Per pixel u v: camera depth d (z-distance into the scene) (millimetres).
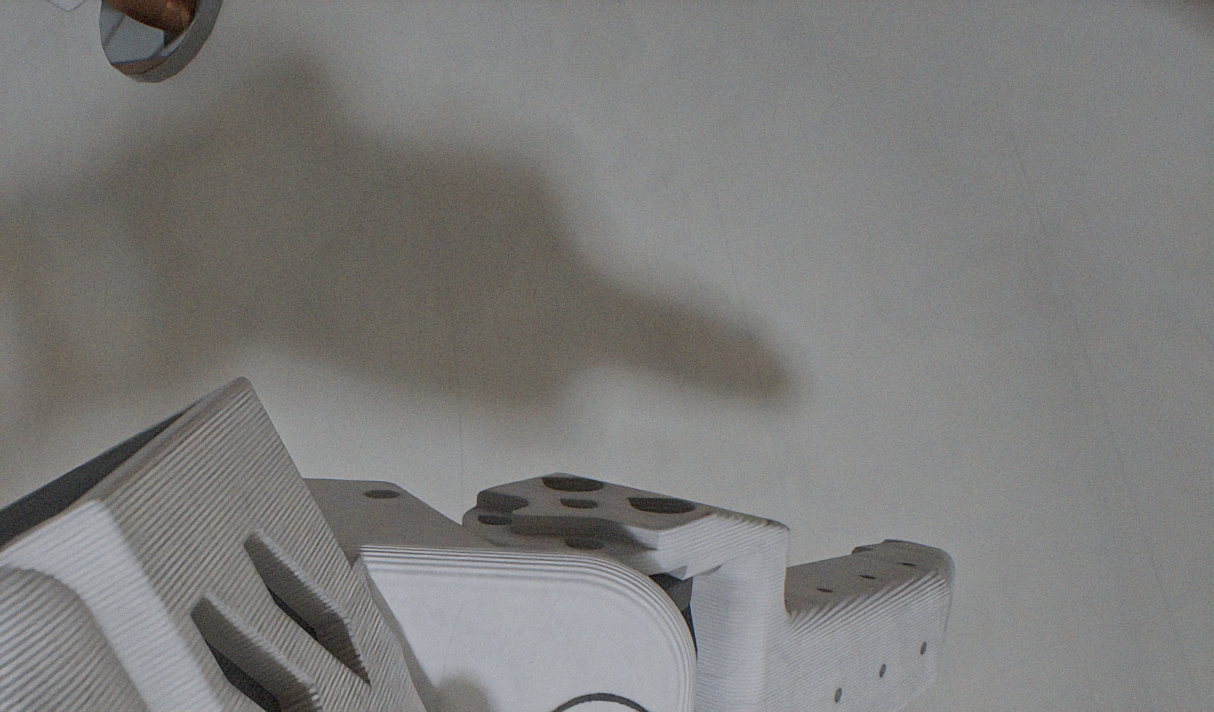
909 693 175
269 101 371
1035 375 252
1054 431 249
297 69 366
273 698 99
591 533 132
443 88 337
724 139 292
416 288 337
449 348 329
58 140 422
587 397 306
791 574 170
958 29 265
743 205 288
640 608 120
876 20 274
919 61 269
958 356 260
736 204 289
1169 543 237
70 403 409
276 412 360
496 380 321
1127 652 239
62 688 76
